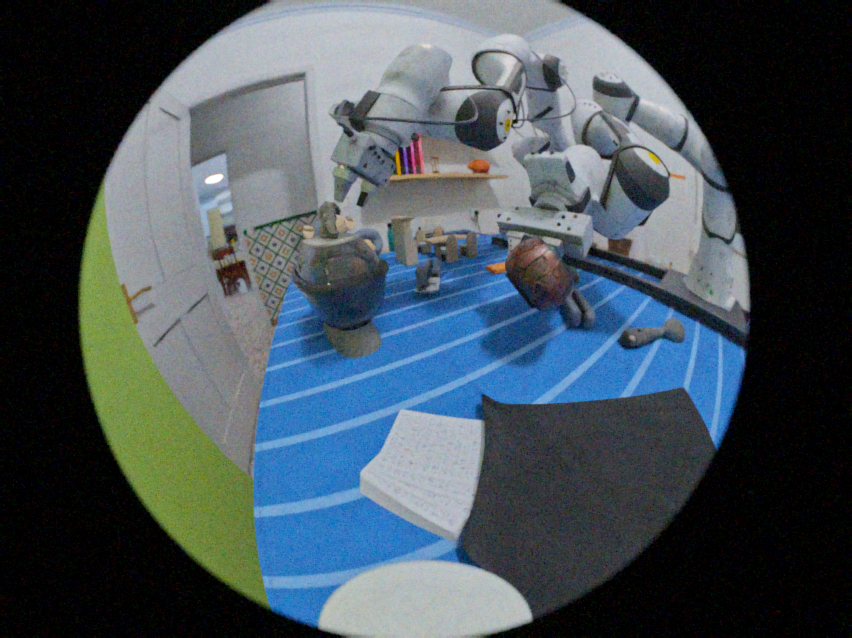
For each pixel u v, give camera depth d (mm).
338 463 175
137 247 423
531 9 516
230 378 1053
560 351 277
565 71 276
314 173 1111
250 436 1009
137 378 148
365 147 224
